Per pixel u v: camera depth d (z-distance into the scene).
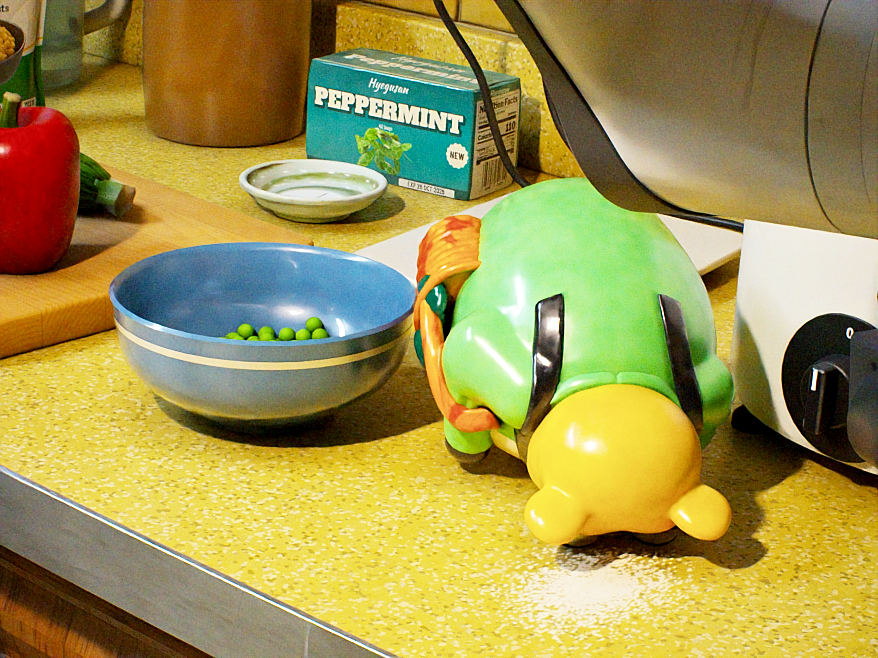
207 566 0.814
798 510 0.900
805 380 0.902
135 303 0.979
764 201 0.645
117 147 1.425
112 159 1.394
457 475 0.917
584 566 0.833
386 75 1.346
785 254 0.921
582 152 0.672
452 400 0.883
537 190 0.917
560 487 0.824
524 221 0.896
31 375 1.002
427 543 0.848
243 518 0.861
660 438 0.820
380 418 0.976
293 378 0.899
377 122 1.360
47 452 0.914
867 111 0.599
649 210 0.692
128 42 1.672
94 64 1.676
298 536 0.848
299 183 1.322
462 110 1.320
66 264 1.103
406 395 1.006
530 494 0.902
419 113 1.339
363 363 0.916
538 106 1.406
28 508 0.883
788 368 0.924
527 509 0.820
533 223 0.892
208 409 0.914
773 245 0.930
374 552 0.837
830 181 0.618
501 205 0.924
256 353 0.890
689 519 0.823
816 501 0.910
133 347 0.921
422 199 1.339
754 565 0.844
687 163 0.650
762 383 0.950
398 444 0.947
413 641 0.766
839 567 0.846
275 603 0.788
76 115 1.508
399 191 1.354
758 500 0.908
